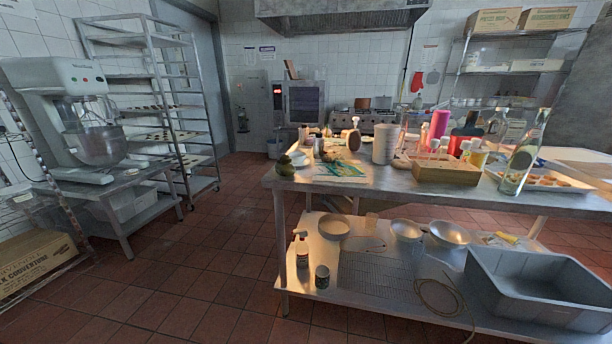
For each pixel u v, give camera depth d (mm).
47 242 1250
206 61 3122
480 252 1106
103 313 1180
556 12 2212
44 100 1281
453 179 728
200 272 1441
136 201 1631
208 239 1750
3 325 1119
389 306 974
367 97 3137
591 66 2043
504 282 1094
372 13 2708
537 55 2668
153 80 2233
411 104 3081
